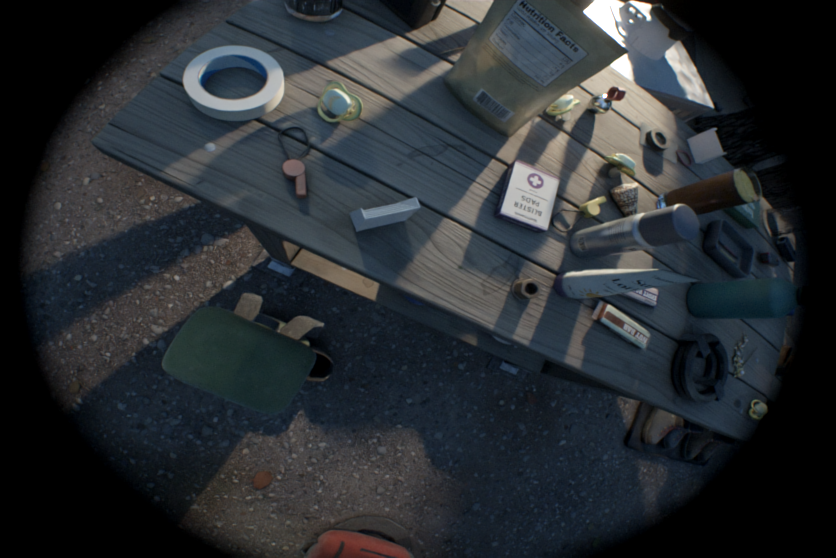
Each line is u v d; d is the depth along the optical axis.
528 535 1.207
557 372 1.000
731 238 0.607
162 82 0.357
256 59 0.370
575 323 0.470
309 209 0.387
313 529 0.997
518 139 0.491
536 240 0.472
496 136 0.480
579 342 0.467
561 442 1.305
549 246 0.477
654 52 0.744
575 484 1.299
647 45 0.731
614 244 0.415
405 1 0.432
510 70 0.375
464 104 0.466
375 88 0.436
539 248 0.471
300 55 0.419
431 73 0.466
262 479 0.981
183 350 0.597
